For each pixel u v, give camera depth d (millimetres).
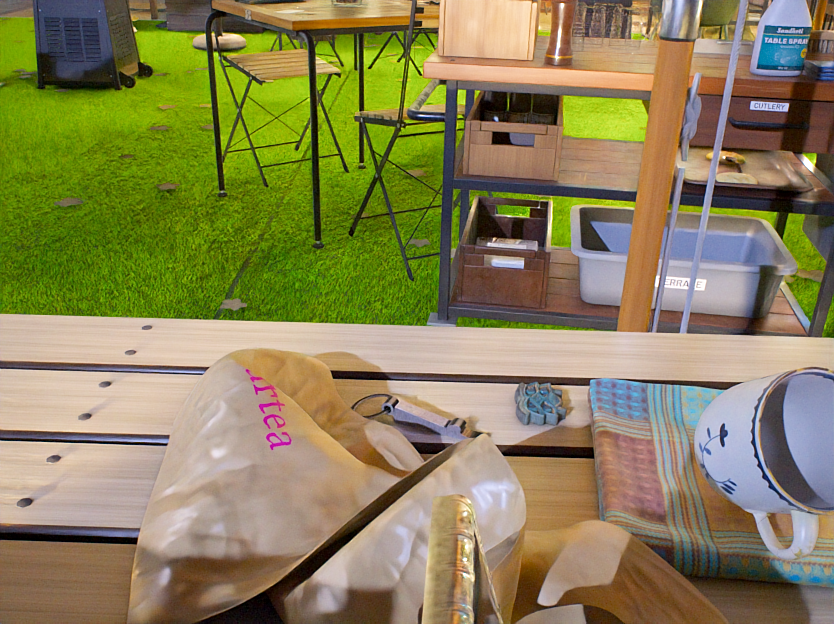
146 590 368
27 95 4980
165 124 4356
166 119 4488
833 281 1825
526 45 1762
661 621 338
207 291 2489
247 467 415
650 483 444
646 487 441
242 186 3430
